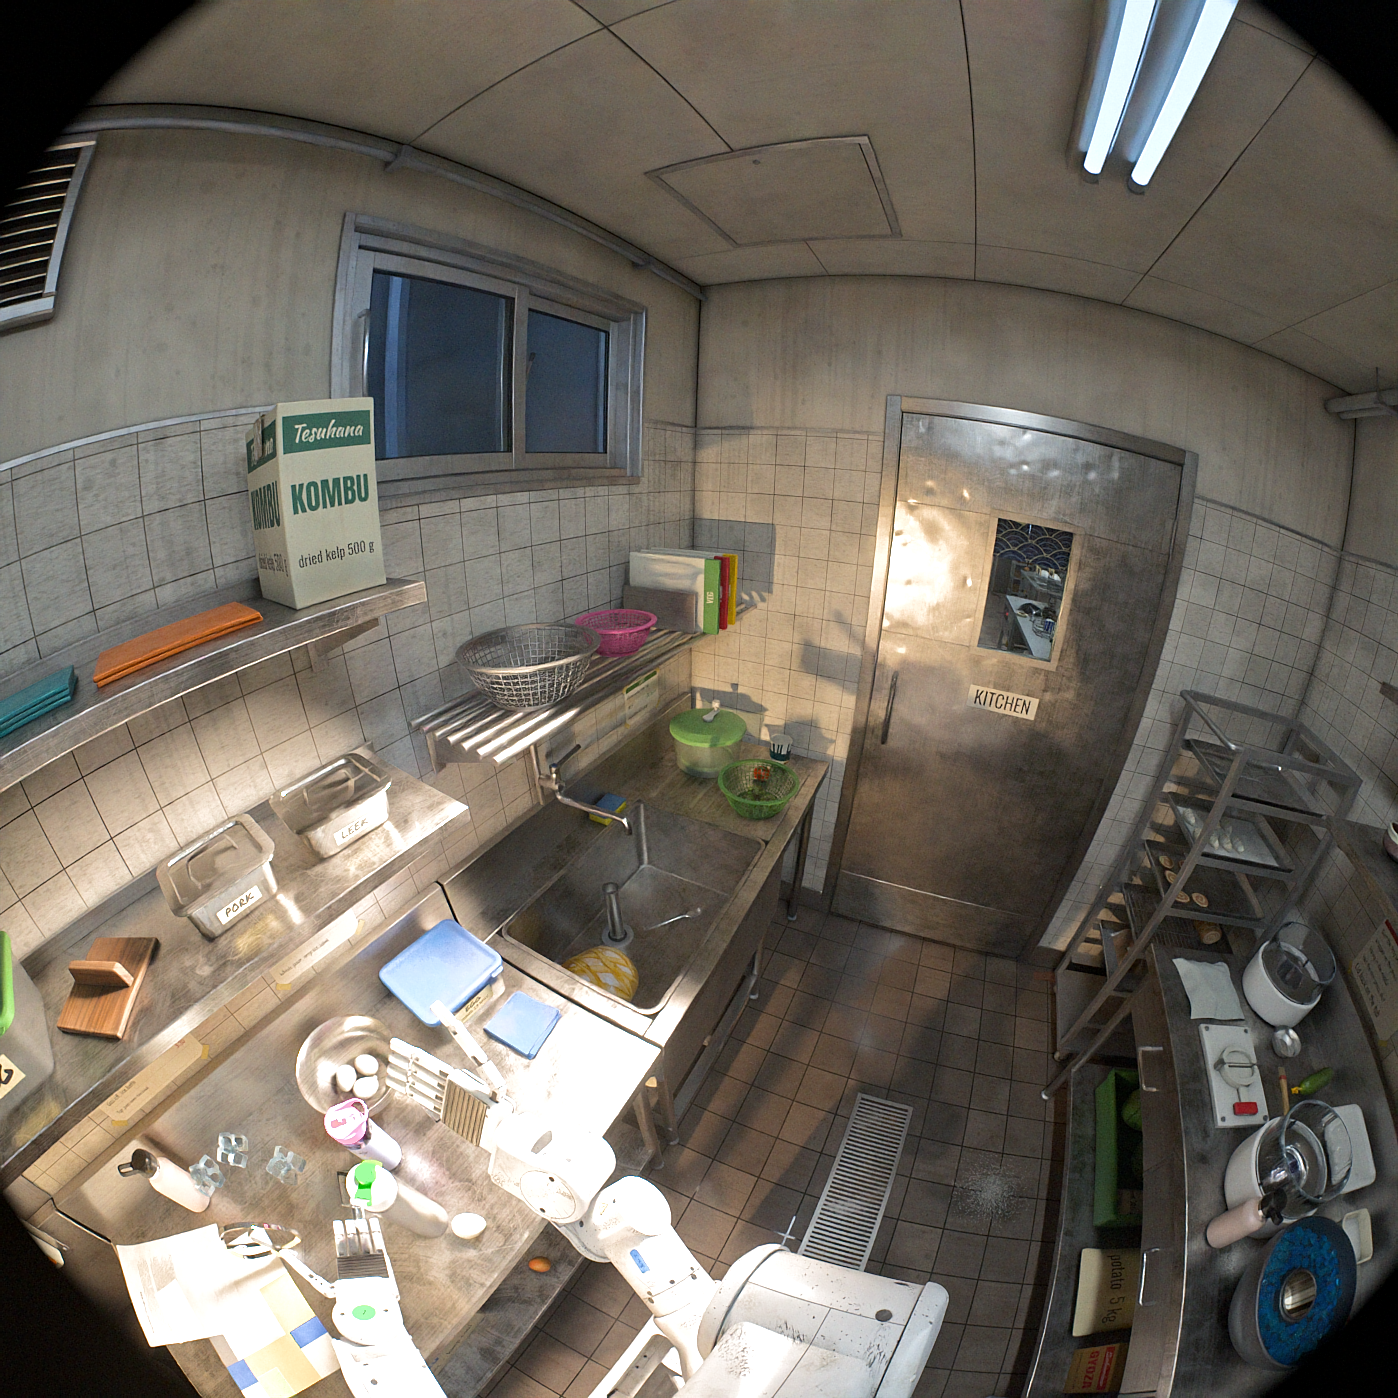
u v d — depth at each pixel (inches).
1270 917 37.36
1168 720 50.81
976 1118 48.70
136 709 10.23
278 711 24.61
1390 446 18.90
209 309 12.83
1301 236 9.83
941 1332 23.38
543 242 32.30
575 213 33.41
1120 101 8.24
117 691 9.57
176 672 11.71
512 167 23.88
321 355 20.74
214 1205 11.21
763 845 55.81
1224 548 40.68
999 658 58.86
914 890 76.57
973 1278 28.79
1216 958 34.31
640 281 45.33
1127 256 25.96
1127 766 55.31
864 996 69.33
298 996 25.50
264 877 18.02
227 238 11.35
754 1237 37.02
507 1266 16.59
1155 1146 22.42
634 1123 50.17
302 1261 11.40
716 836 59.03
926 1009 66.23
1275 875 33.37
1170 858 48.80
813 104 18.13
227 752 21.41
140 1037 8.96
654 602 54.47
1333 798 30.89
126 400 10.69
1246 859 36.92
